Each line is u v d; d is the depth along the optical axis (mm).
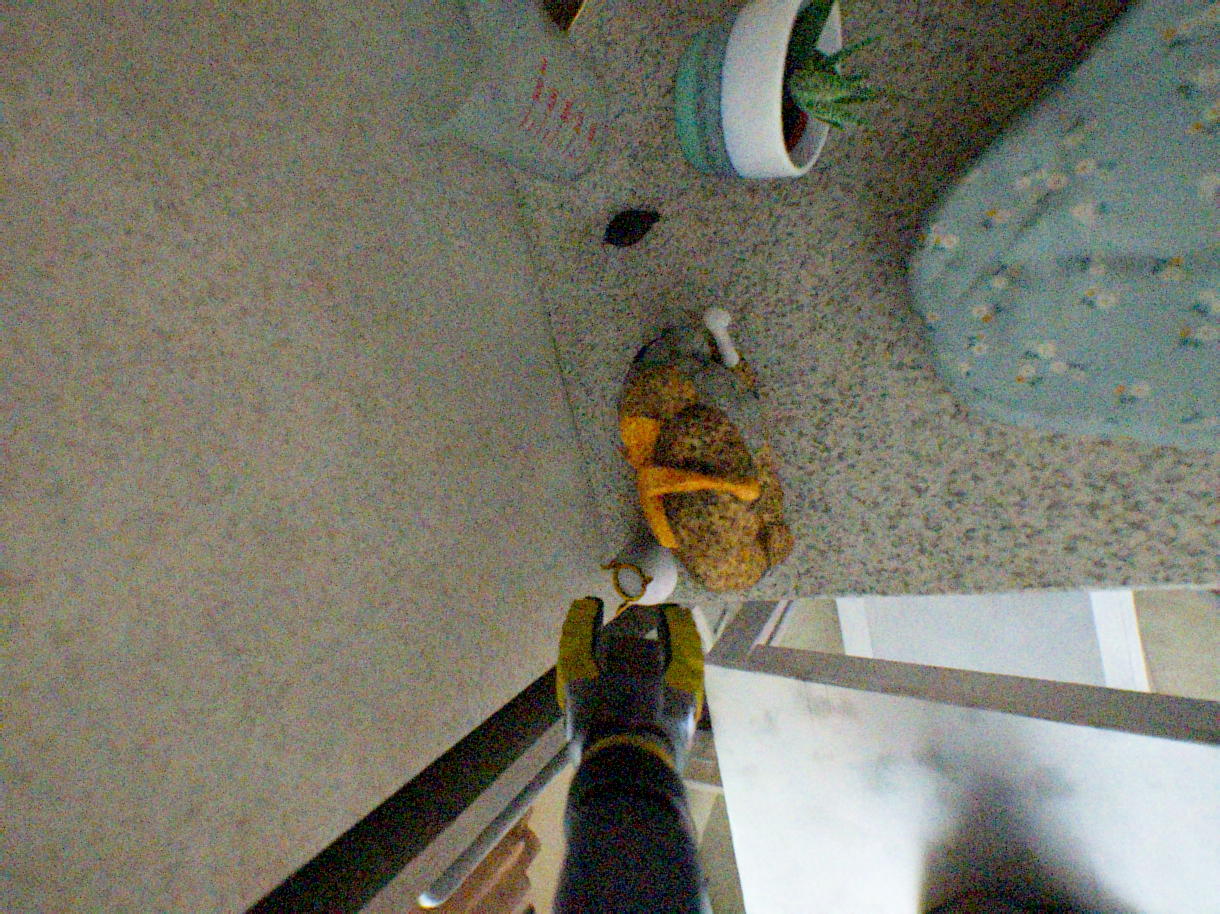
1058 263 178
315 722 199
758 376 301
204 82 226
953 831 323
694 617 1166
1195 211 157
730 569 216
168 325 192
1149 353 167
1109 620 734
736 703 412
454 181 353
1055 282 179
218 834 168
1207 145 154
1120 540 212
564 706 206
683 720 194
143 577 168
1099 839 279
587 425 389
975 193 190
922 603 798
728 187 298
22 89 174
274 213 238
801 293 280
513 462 331
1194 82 154
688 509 201
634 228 331
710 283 313
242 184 229
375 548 238
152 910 151
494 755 287
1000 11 216
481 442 312
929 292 203
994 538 239
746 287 299
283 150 250
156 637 167
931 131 235
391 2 346
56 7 188
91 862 144
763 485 292
